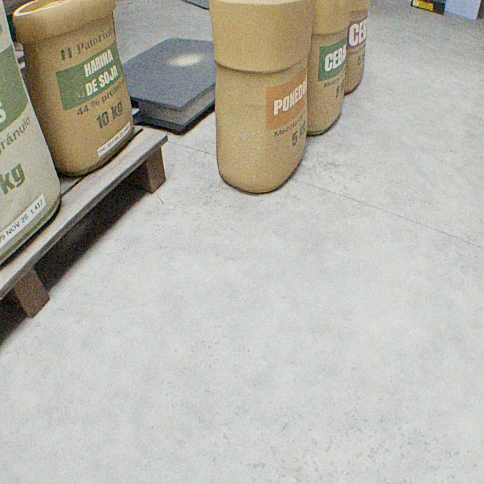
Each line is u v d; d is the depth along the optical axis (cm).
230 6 69.3
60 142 78.9
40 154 68.7
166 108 114.7
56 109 74.0
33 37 62.2
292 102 88.7
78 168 84.0
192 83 122.4
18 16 60.0
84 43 69.5
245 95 83.4
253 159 93.4
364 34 129.2
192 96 116.2
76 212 79.2
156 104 115.4
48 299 79.8
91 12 67.1
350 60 128.3
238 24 71.6
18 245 70.1
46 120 75.8
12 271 68.7
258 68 78.0
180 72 128.7
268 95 82.9
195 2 225.2
